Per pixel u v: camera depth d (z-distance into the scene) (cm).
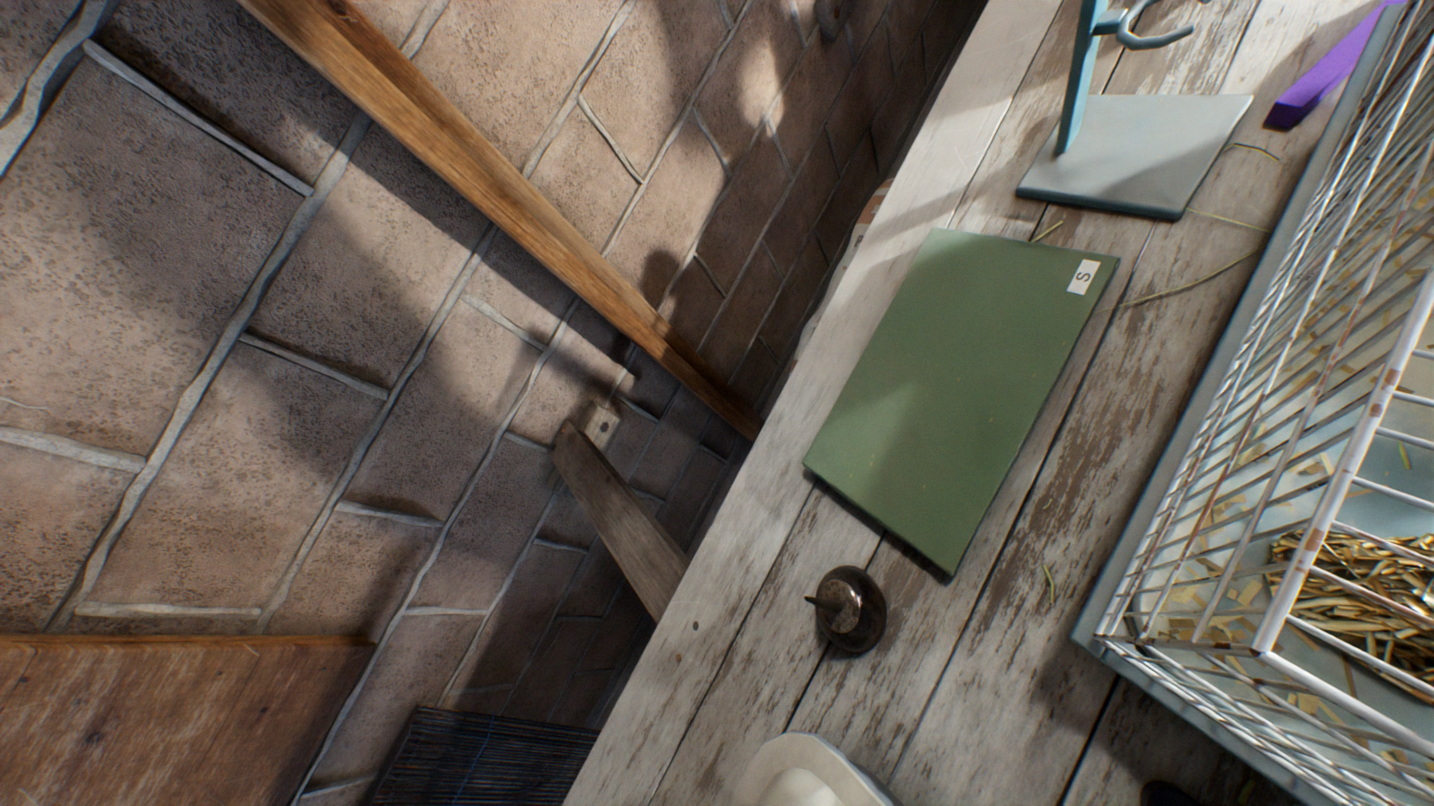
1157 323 34.9
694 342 114.4
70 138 40.0
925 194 53.6
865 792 23.8
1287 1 37.9
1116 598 24.6
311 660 67.3
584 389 94.0
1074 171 42.6
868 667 38.0
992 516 36.7
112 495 49.5
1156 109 40.1
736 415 125.7
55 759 49.6
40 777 49.2
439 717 90.6
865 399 45.7
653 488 122.8
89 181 41.6
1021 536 35.0
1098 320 37.5
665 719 47.6
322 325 58.6
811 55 109.0
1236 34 39.4
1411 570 22.5
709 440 134.8
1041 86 49.7
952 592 36.4
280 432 59.2
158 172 44.5
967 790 31.2
